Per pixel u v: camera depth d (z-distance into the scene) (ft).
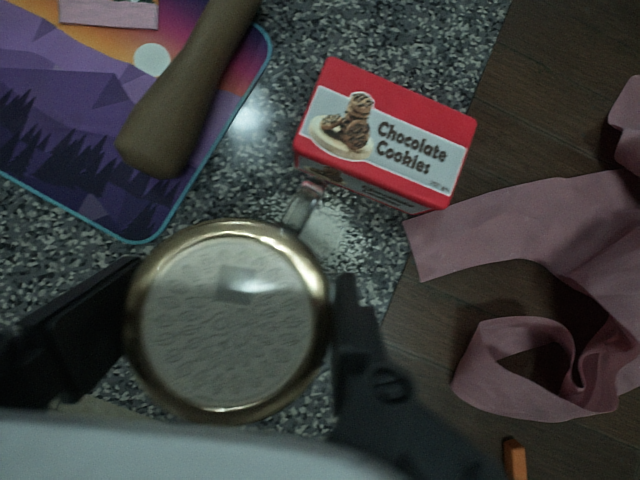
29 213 0.680
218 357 0.275
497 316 0.777
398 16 0.792
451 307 0.766
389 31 0.788
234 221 0.280
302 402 0.723
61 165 0.686
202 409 0.269
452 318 0.764
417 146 0.612
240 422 0.272
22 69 0.686
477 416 0.760
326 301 0.285
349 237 0.752
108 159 0.697
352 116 0.601
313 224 0.742
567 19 0.838
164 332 0.271
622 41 0.853
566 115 0.824
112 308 0.278
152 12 0.713
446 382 0.755
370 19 0.784
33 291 0.673
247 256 0.282
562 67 0.829
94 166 0.693
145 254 0.701
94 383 0.262
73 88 0.696
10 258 0.671
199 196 0.720
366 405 0.170
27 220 0.679
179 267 0.275
